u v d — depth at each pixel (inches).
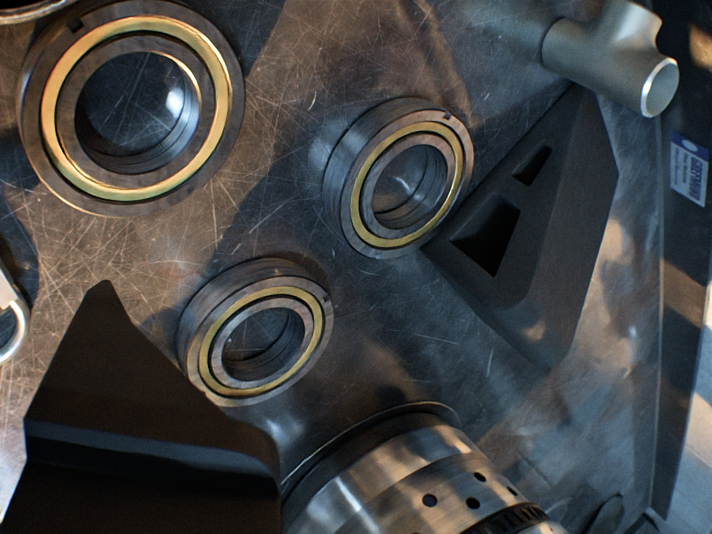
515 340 19.18
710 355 33.94
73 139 10.55
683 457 51.51
